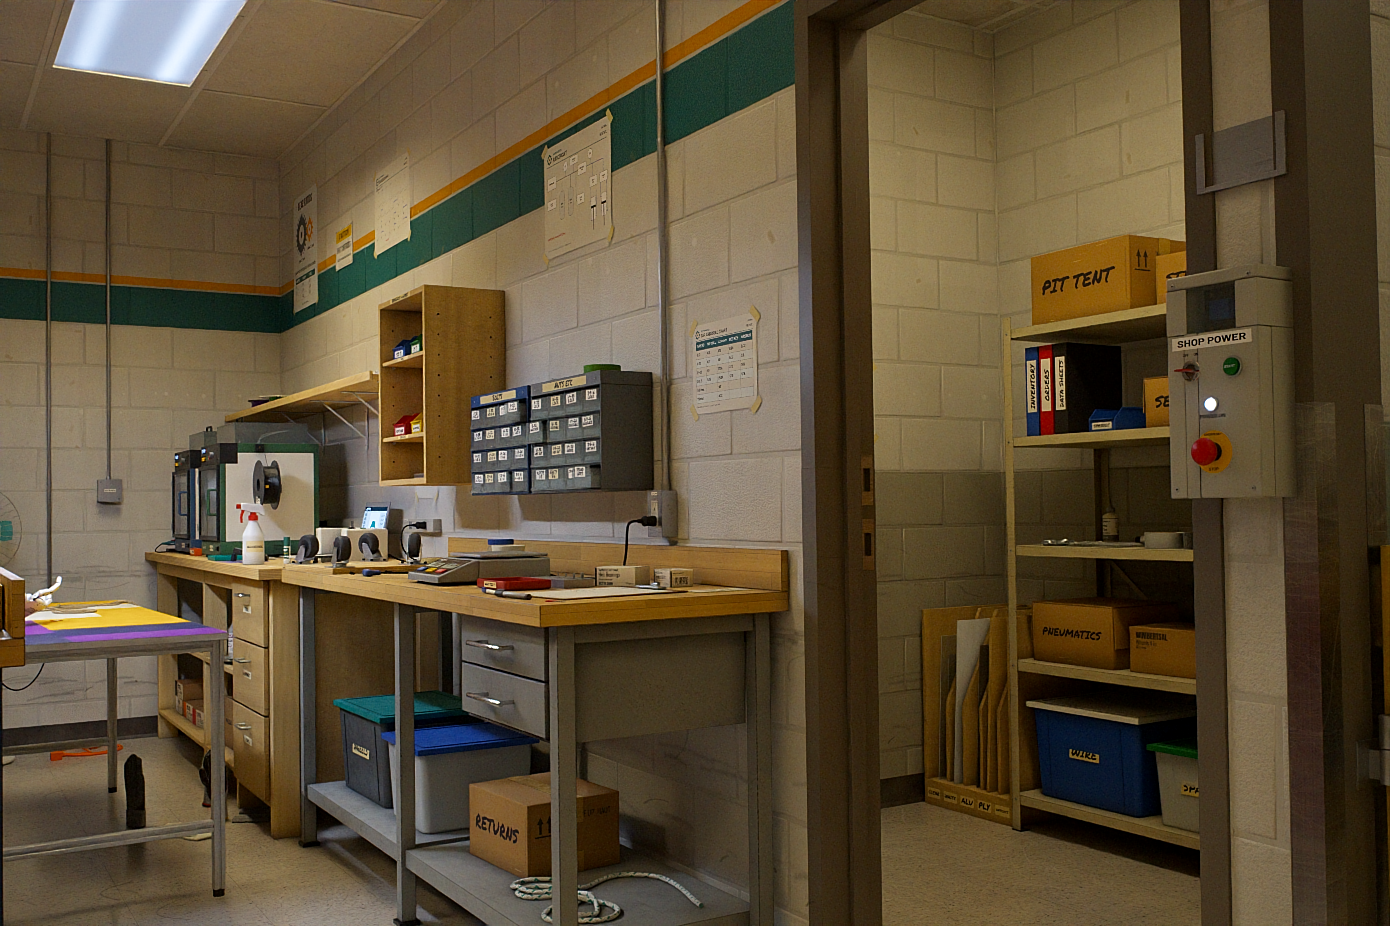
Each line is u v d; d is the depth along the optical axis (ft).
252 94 18.538
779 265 9.442
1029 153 15.974
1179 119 14.089
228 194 21.589
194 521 18.984
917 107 15.822
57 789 16.844
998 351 16.401
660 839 10.922
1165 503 14.249
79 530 20.276
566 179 12.446
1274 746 6.029
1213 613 6.283
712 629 9.108
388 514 16.354
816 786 9.019
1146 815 12.974
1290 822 5.930
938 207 15.952
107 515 20.491
